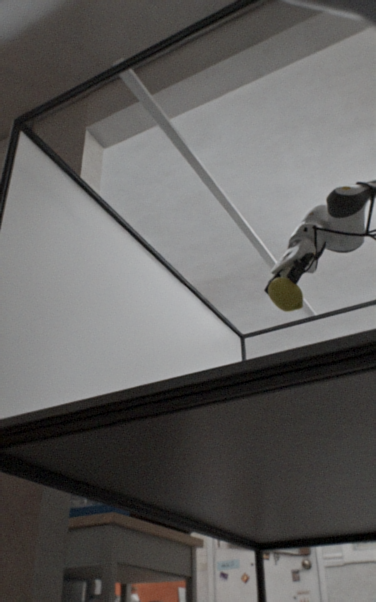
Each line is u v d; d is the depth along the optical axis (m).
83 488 1.560
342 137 2.695
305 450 1.328
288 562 4.178
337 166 2.855
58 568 1.582
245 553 4.362
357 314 4.103
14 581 1.517
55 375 1.636
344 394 1.041
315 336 4.383
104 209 2.123
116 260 2.105
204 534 2.089
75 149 2.340
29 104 2.521
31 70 2.375
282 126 2.636
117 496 1.670
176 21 2.196
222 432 1.215
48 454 1.341
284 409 1.103
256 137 2.691
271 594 4.135
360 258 3.521
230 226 3.248
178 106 2.275
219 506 1.828
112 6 2.144
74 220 1.933
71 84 2.434
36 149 1.851
